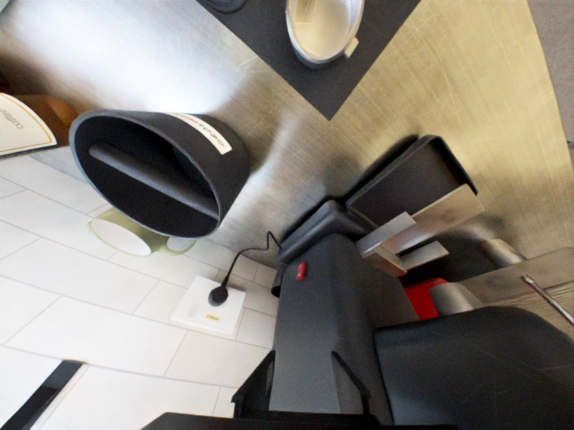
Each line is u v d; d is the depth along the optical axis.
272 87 0.183
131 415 0.181
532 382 0.061
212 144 0.156
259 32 0.150
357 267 0.186
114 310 0.229
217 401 0.232
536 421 0.055
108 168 0.161
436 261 0.374
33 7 0.148
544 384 0.058
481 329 0.082
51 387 0.159
